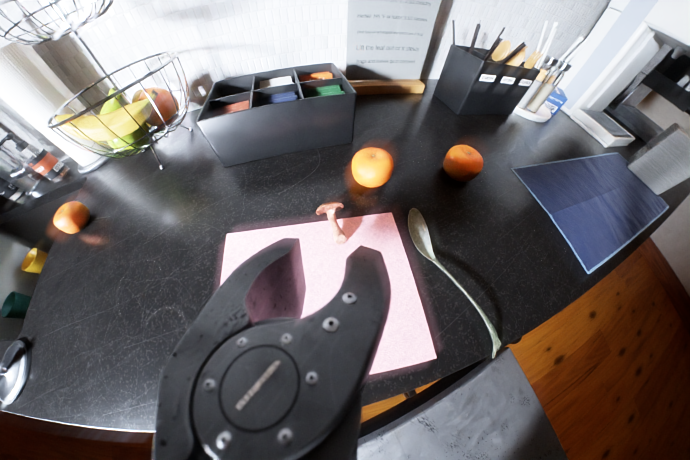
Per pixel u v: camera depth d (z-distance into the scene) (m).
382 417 0.182
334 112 0.274
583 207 0.259
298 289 0.138
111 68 0.284
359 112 0.394
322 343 0.059
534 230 0.239
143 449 0.574
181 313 0.191
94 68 0.267
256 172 0.302
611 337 0.754
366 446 0.144
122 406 0.133
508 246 0.228
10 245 0.343
